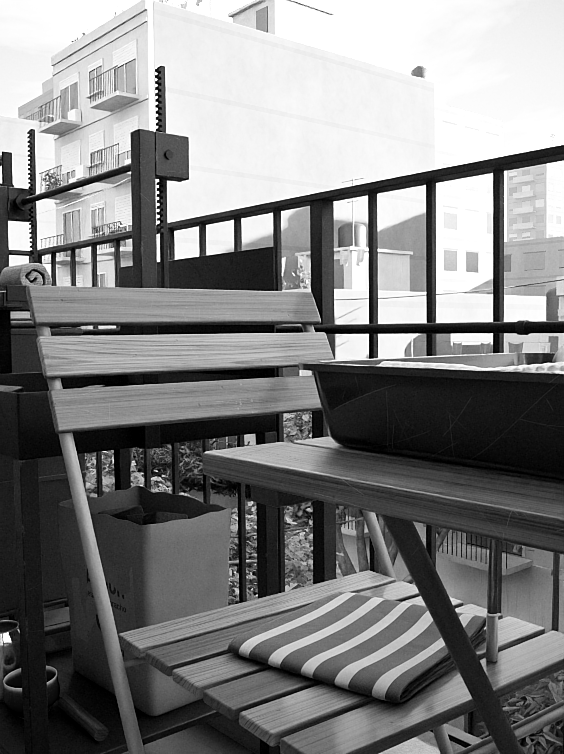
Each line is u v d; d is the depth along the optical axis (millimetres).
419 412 420
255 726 643
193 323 1030
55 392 880
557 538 295
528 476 383
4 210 1477
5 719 1195
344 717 651
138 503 1464
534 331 1044
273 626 818
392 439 440
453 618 513
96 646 1296
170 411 951
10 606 1734
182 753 1500
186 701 1237
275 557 1288
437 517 338
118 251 1919
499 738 561
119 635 836
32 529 1023
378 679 689
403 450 436
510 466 382
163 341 988
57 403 876
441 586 505
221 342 1038
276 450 470
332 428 478
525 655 770
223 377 1375
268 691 701
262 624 863
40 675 1036
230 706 673
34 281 1279
